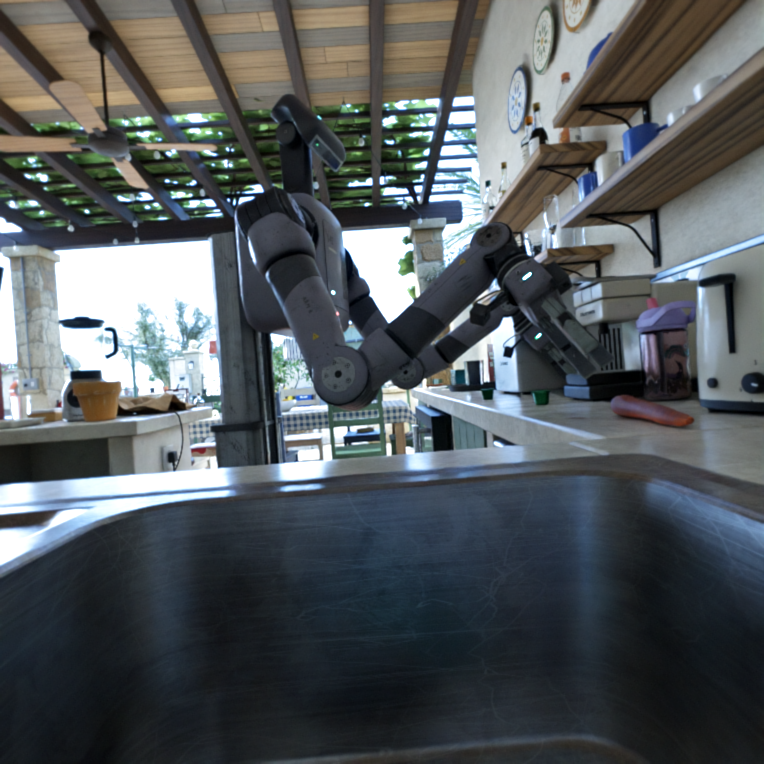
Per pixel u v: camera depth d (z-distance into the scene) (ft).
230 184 15.689
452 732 1.017
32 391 16.504
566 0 5.952
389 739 1.014
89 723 0.824
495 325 3.965
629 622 0.975
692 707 0.825
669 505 0.886
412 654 1.027
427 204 17.011
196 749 0.995
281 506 1.043
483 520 1.048
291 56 9.835
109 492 1.230
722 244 3.800
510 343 4.293
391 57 10.678
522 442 2.381
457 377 8.449
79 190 15.736
